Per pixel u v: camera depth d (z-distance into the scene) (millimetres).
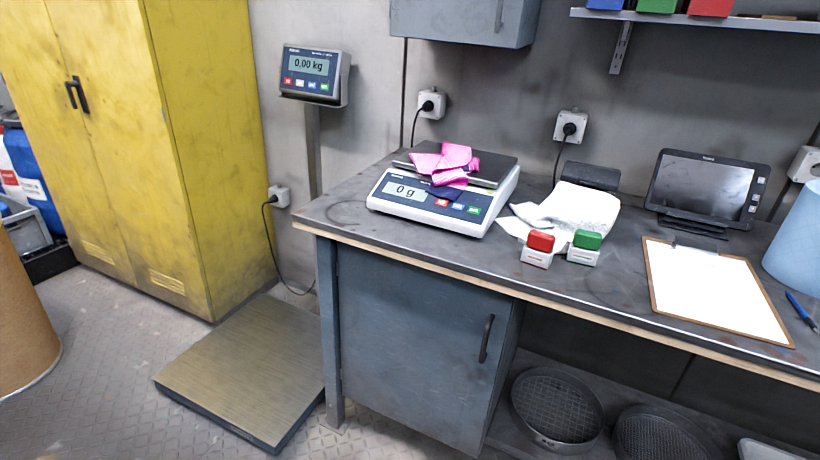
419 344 1189
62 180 1954
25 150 2071
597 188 1168
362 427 1562
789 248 901
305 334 1838
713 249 999
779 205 1157
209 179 1681
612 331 1544
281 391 1574
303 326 1881
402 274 1103
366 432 1545
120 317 1999
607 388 1561
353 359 1354
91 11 1378
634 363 1561
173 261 1828
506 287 894
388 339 1238
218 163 1701
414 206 1053
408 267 1084
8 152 2110
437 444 1518
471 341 1098
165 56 1388
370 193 1106
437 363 1190
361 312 1239
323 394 1627
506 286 891
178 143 1515
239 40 1637
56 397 1606
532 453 1323
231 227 1858
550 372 1559
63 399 1600
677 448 1363
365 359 1327
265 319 1908
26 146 2063
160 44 1363
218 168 1708
